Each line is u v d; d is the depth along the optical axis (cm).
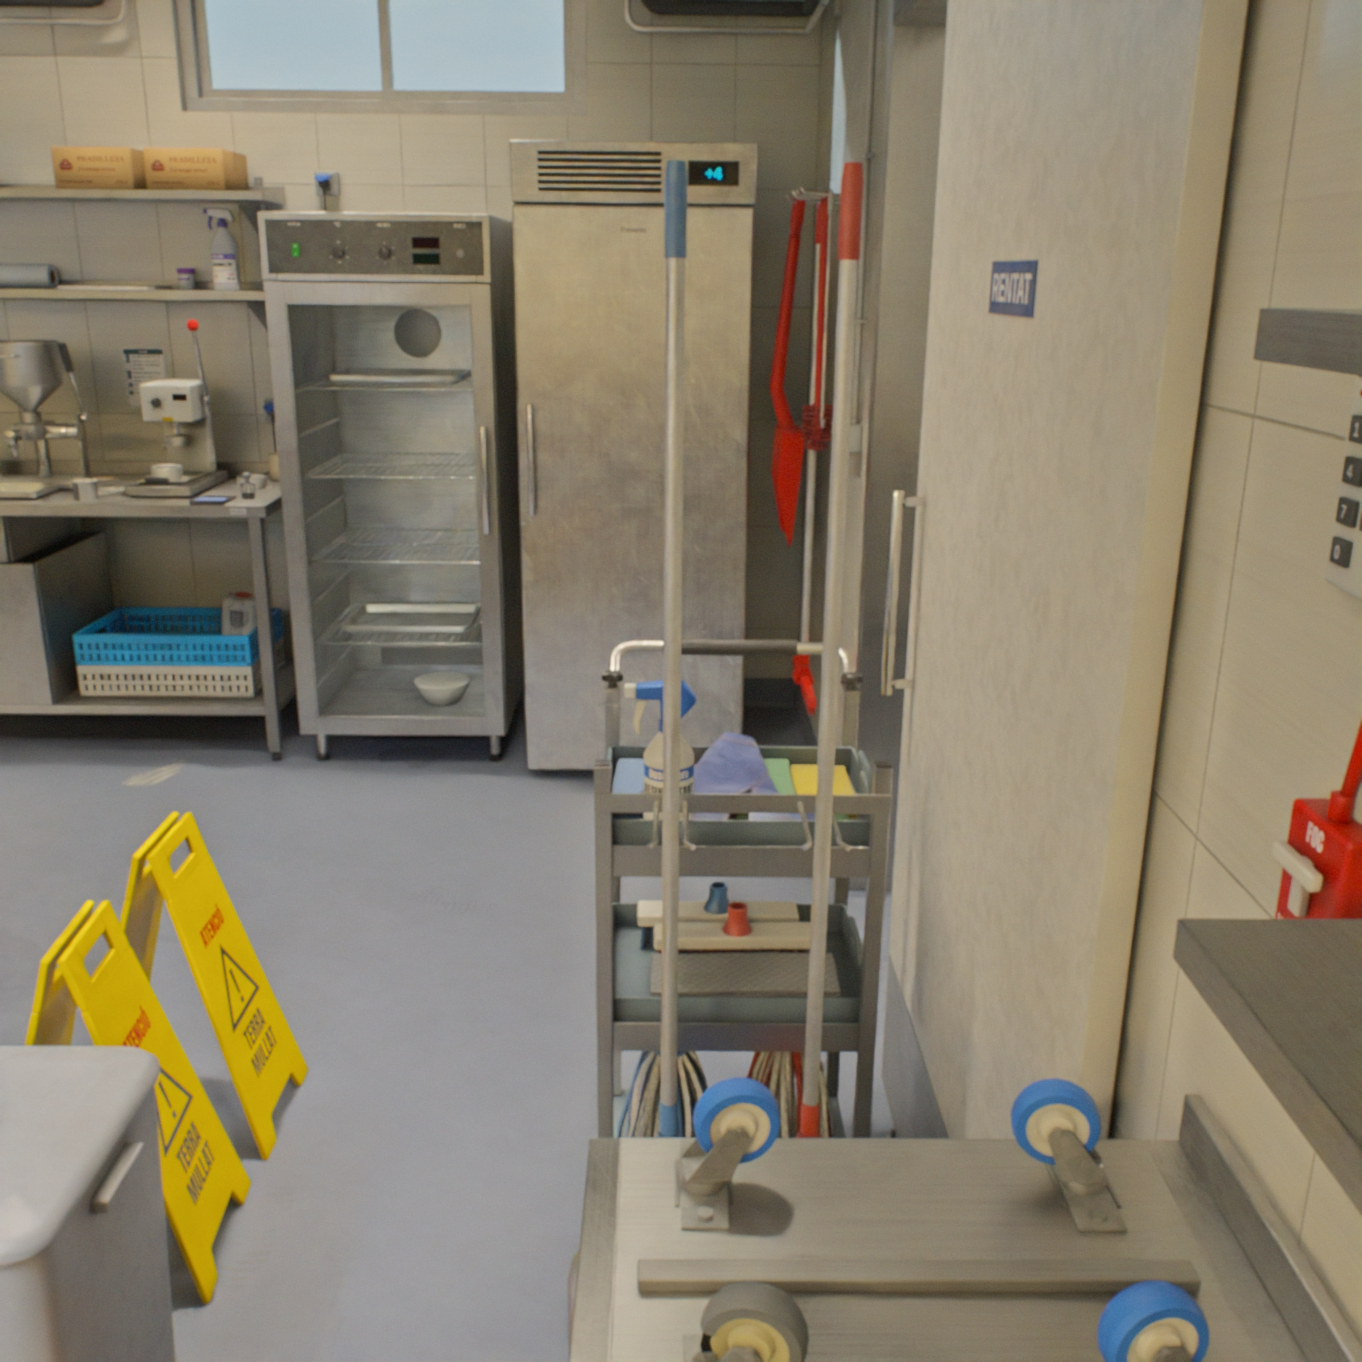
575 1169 250.8
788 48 449.7
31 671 446.1
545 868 377.1
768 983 208.7
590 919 347.7
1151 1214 111.3
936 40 301.7
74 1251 162.6
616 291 395.0
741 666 430.3
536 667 429.6
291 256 401.0
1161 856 135.8
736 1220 110.1
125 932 242.9
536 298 395.3
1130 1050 144.5
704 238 390.7
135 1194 181.7
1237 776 117.9
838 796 191.9
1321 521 103.0
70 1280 161.8
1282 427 109.7
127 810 414.4
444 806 420.0
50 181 460.1
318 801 422.9
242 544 498.8
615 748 227.0
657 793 191.7
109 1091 178.4
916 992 239.3
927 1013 229.2
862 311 340.1
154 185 433.6
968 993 198.3
